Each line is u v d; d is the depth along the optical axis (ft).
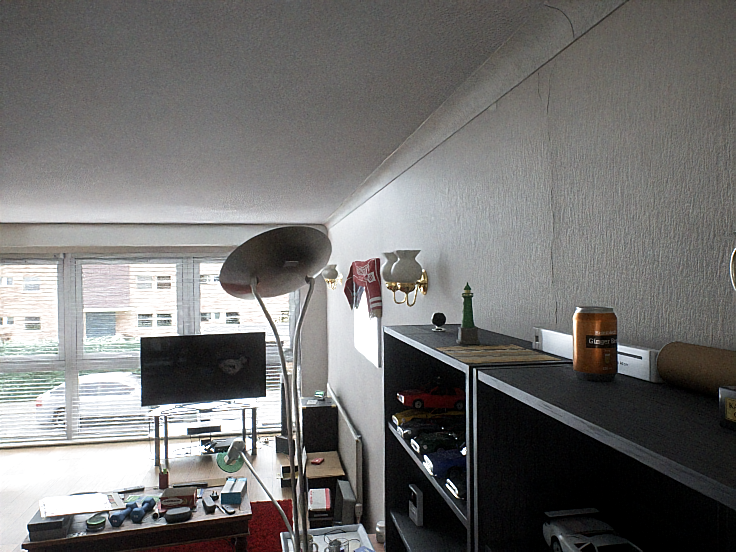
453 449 4.434
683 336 2.835
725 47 2.551
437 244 6.989
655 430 1.963
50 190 11.643
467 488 3.385
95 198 12.923
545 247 4.245
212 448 18.253
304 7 3.766
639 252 3.164
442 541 5.151
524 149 4.573
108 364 20.208
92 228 19.004
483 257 5.485
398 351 5.896
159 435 17.441
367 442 12.368
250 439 19.198
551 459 3.292
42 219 17.530
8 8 3.732
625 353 2.982
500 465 3.241
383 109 6.141
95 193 12.140
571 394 2.549
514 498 3.256
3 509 14.313
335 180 10.806
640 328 3.164
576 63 3.785
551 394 2.553
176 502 10.773
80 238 18.944
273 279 4.995
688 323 2.800
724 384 2.304
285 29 4.102
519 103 4.653
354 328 13.636
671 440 1.846
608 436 1.966
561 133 3.991
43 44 4.317
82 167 9.220
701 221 2.707
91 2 3.663
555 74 4.063
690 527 2.730
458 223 6.199
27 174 9.792
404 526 5.465
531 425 3.270
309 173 10.017
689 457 1.678
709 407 2.280
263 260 4.786
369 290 10.647
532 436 3.272
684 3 2.798
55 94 5.506
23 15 3.834
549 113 4.158
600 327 2.804
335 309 18.194
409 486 5.657
